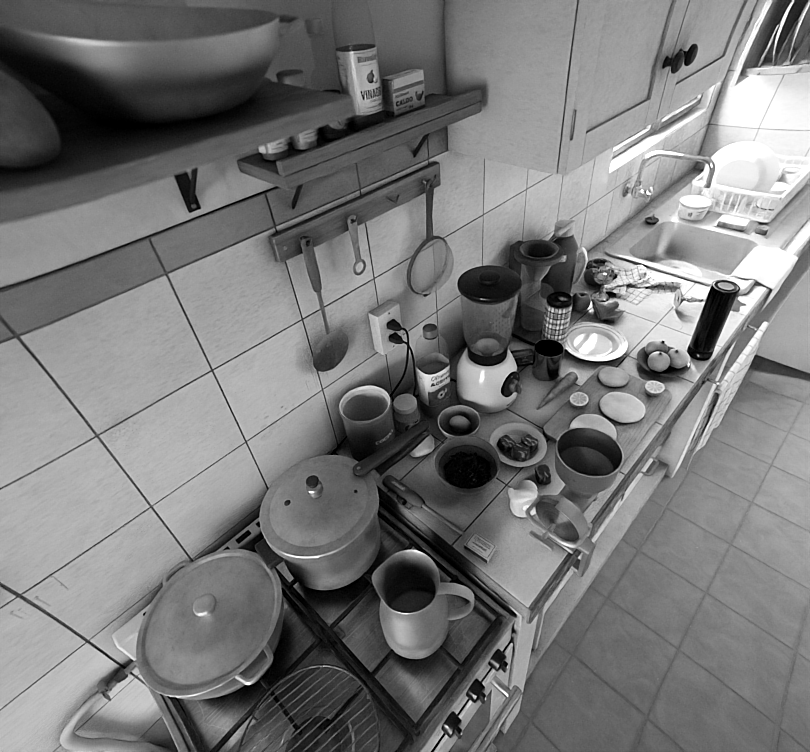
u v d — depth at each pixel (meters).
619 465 0.849
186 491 0.974
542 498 0.911
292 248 0.896
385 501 1.185
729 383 1.434
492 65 0.934
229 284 0.852
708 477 2.183
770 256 1.781
